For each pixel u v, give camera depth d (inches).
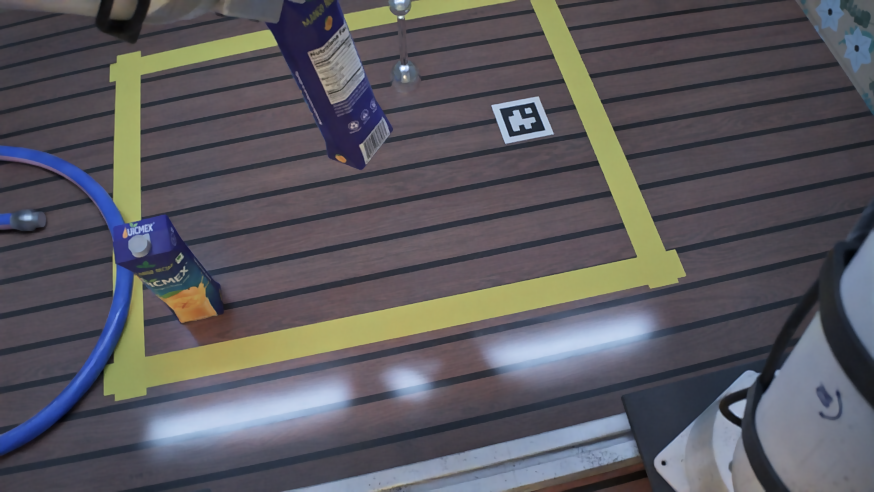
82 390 24.78
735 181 29.54
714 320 26.43
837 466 8.79
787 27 34.15
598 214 28.79
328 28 16.90
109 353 25.57
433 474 22.26
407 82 31.56
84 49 33.93
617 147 30.43
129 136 31.09
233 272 27.66
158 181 29.86
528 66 32.80
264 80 32.58
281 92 32.20
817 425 8.87
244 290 27.27
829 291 8.17
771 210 28.81
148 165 30.29
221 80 32.64
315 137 30.88
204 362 25.82
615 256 27.83
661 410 22.93
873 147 30.43
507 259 27.82
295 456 24.12
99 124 31.49
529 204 29.05
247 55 33.40
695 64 32.85
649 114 31.35
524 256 27.87
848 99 31.82
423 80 32.43
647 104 31.63
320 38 16.80
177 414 24.86
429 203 29.13
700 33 33.88
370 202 29.18
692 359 25.68
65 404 24.42
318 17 16.47
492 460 22.45
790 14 34.62
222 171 30.06
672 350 25.87
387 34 33.93
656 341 26.05
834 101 31.75
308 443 24.34
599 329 26.32
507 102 31.72
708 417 20.68
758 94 31.94
